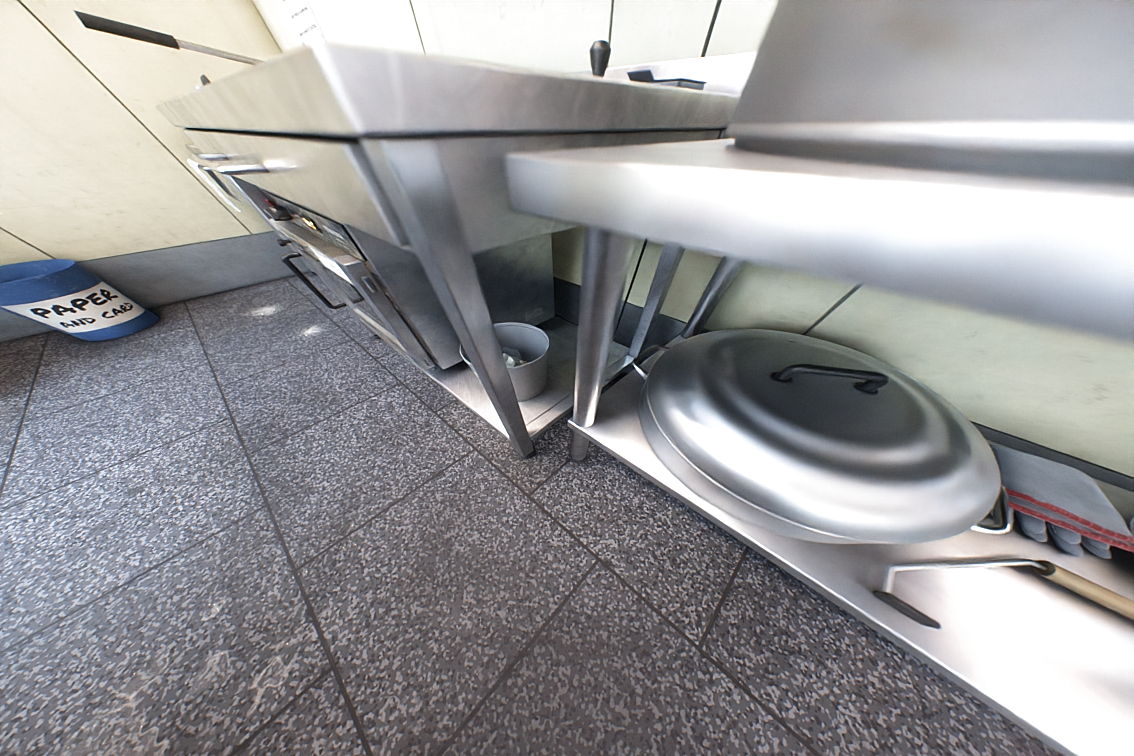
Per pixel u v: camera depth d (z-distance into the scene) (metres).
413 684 0.438
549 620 0.494
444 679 0.442
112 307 1.099
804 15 0.132
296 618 0.496
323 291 1.463
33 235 1.030
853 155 0.130
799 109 0.138
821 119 0.130
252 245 1.428
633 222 0.144
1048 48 0.081
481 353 0.332
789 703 0.424
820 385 0.386
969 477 0.306
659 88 0.256
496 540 0.589
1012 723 0.410
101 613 0.501
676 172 0.117
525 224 0.263
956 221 0.081
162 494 0.662
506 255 0.676
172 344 1.112
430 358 0.752
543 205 0.174
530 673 0.447
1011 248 0.078
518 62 0.598
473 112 0.170
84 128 0.974
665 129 0.297
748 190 0.106
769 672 0.448
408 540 0.589
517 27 0.555
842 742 0.397
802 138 0.139
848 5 0.114
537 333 0.683
